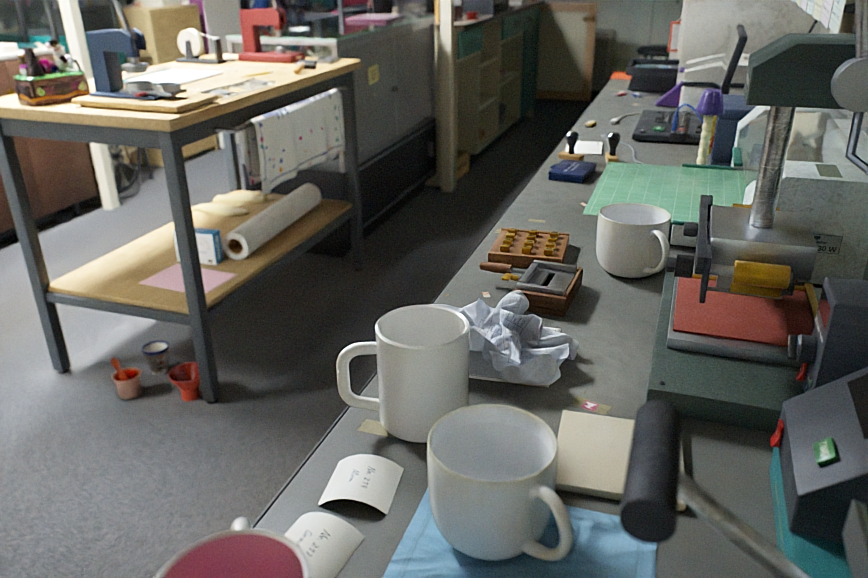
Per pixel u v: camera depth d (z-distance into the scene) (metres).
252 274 2.463
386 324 0.654
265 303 2.975
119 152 5.252
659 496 0.337
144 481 1.981
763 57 0.652
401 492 0.583
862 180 0.862
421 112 4.056
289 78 2.503
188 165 4.920
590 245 1.066
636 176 1.256
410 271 3.258
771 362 0.696
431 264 3.329
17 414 2.278
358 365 2.521
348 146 3.029
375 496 0.568
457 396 0.632
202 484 1.966
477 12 4.546
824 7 0.884
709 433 0.651
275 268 2.567
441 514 0.502
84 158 3.927
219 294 2.304
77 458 2.075
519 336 0.780
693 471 0.604
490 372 0.747
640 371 0.747
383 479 0.587
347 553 0.522
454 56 4.094
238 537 0.411
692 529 0.544
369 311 2.899
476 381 0.732
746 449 0.630
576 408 0.687
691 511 0.561
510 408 0.546
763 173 0.703
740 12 1.978
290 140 2.359
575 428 0.645
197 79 2.461
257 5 6.325
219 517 1.851
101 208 4.103
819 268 0.912
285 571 0.414
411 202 4.156
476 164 4.882
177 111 1.951
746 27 1.987
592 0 6.516
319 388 2.390
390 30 3.464
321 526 0.534
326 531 0.530
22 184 2.236
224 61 2.848
